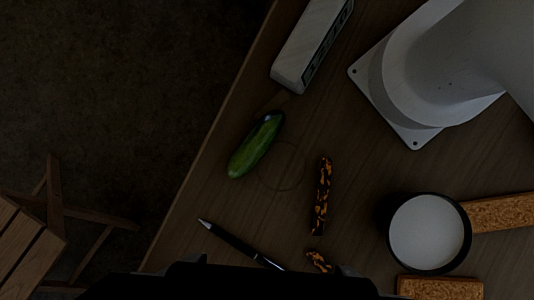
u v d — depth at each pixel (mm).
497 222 520
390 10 531
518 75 278
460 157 534
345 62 534
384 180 536
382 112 521
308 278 112
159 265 542
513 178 534
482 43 288
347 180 537
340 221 538
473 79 335
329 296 107
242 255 540
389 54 458
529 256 536
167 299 104
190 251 541
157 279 141
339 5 464
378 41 532
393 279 538
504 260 536
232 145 537
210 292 106
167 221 541
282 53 468
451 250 449
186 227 540
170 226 541
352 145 536
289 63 467
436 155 535
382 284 539
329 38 488
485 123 533
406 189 536
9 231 816
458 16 317
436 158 535
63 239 822
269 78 535
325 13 464
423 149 535
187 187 539
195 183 539
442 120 458
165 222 541
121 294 125
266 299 105
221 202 539
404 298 143
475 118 533
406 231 450
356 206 537
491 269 537
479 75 324
